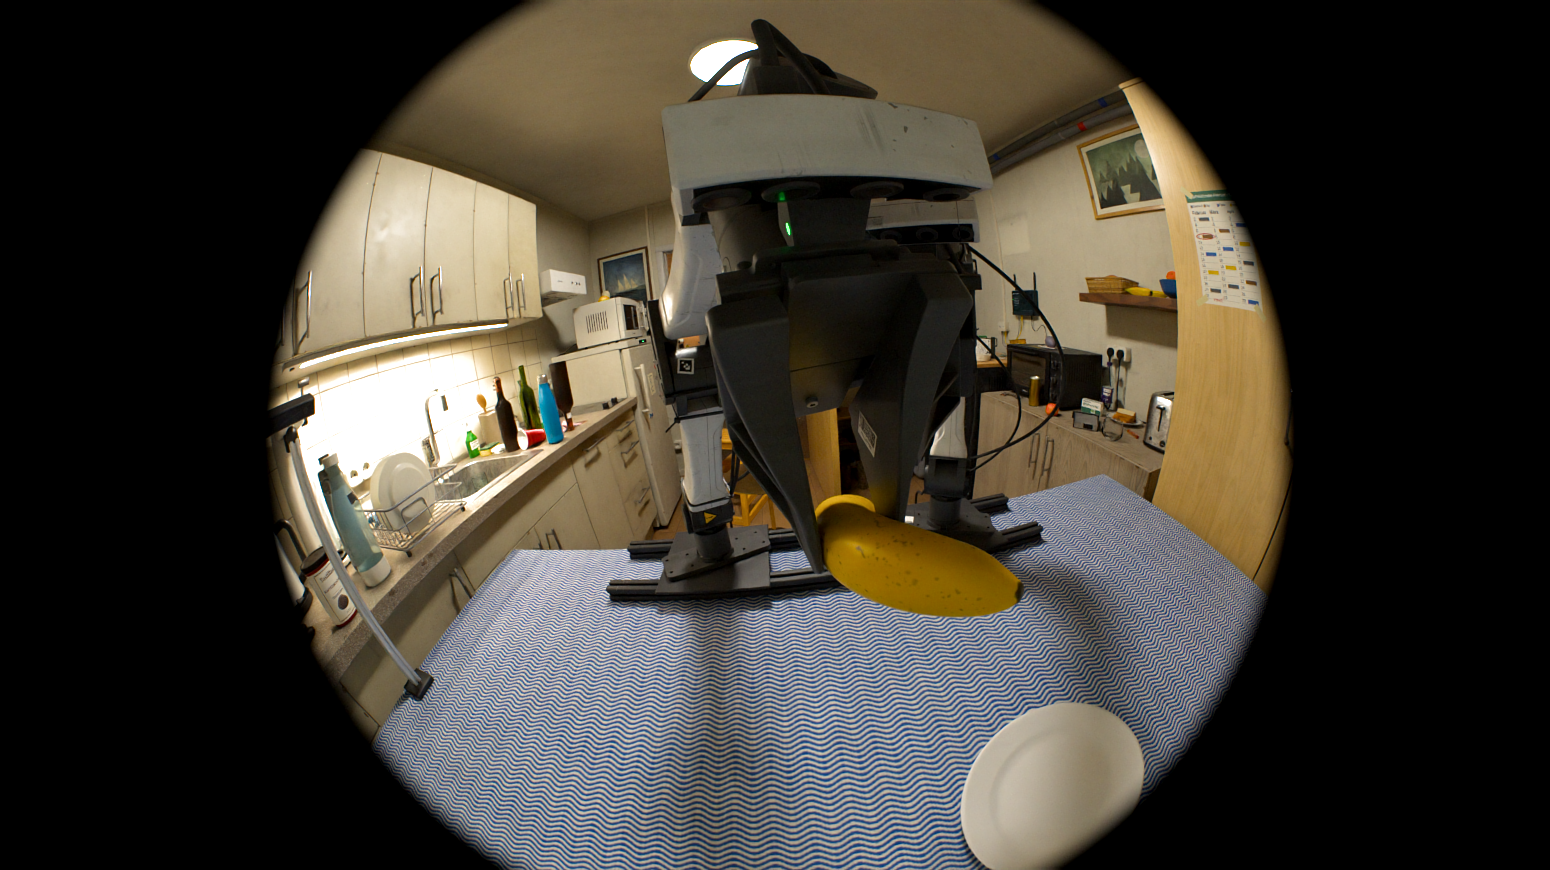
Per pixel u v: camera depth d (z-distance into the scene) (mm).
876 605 526
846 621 503
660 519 2253
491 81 449
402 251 524
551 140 1062
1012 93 838
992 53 593
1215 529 380
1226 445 357
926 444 227
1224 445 364
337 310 322
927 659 405
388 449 733
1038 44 412
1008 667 351
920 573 105
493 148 883
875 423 157
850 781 256
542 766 241
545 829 151
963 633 432
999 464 1580
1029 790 171
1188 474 500
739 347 95
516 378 1614
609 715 345
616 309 1863
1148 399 978
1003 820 149
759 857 170
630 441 1922
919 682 372
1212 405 400
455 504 711
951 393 254
